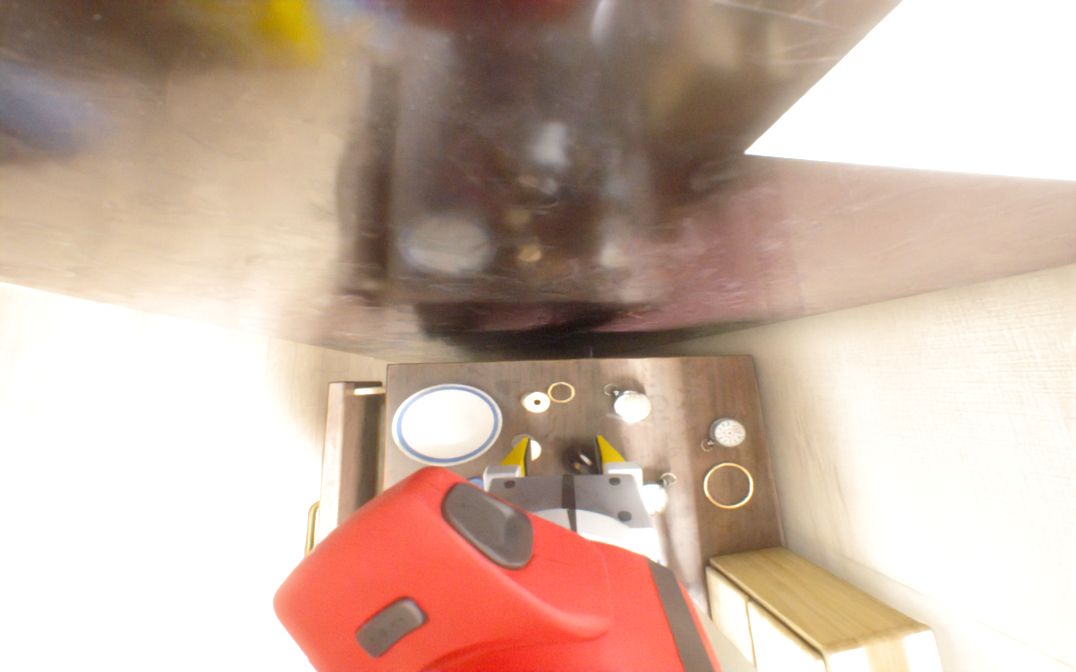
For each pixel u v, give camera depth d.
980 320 0.264
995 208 0.133
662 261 0.182
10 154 0.084
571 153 0.091
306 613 0.091
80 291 0.197
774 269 0.204
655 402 0.432
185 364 1.021
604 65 0.066
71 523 0.896
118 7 0.053
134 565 0.903
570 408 0.409
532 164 0.096
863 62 0.067
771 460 0.460
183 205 0.110
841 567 0.371
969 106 0.079
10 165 0.088
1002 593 0.255
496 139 0.085
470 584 0.083
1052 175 0.110
